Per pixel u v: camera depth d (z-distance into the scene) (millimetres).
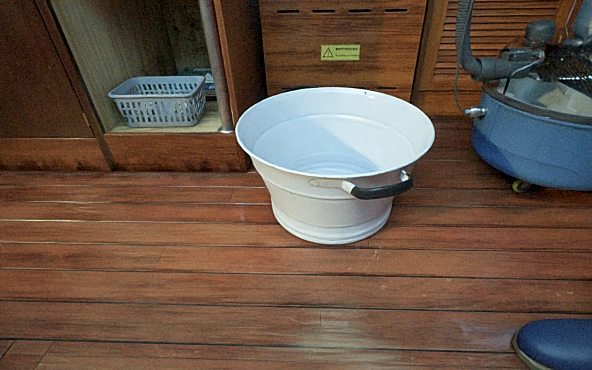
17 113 898
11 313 610
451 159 1032
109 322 592
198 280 665
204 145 936
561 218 800
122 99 920
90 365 531
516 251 718
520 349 524
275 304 617
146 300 629
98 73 915
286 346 553
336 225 697
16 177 986
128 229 792
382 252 719
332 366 523
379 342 554
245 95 962
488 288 639
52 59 808
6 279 675
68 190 927
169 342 562
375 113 881
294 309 608
